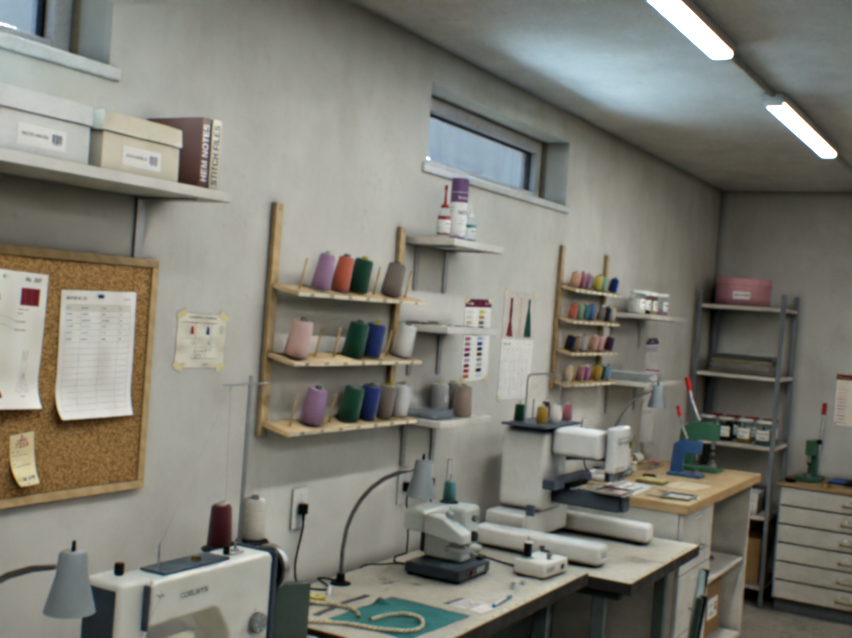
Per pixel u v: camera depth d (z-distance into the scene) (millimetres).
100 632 1933
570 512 4237
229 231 2733
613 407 5312
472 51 3608
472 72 3800
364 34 3198
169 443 2597
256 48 2775
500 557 3613
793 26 3035
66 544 2340
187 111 2571
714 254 6727
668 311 5983
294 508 3045
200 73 2601
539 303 4445
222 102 2677
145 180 2193
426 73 3526
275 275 2880
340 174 3141
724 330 6741
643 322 5621
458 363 3861
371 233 3306
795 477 6214
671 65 3597
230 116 2706
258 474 2905
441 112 3882
